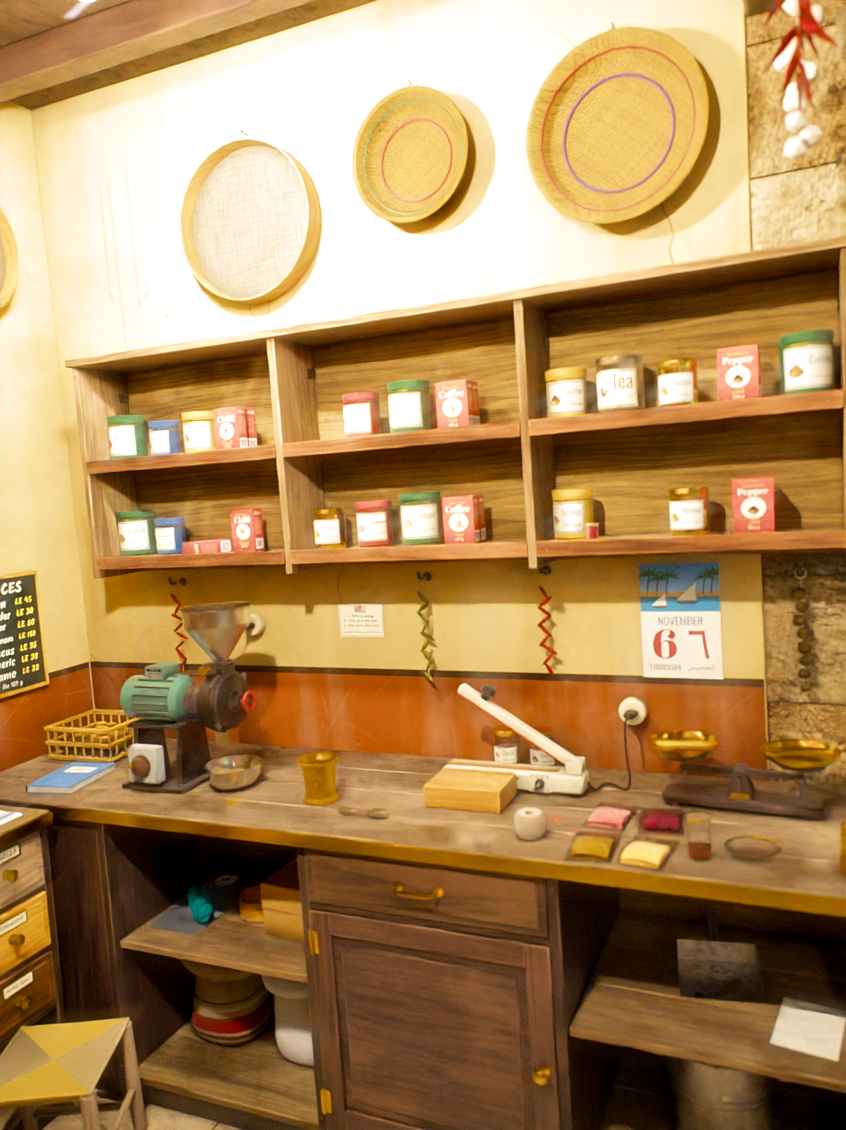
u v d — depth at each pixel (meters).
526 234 2.350
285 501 2.482
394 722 2.671
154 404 2.889
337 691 2.741
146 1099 2.488
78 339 3.006
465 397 2.279
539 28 2.280
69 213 2.962
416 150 2.435
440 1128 2.078
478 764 2.344
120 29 2.392
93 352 2.986
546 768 2.276
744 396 2.009
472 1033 2.009
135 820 2.320
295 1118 2.258
